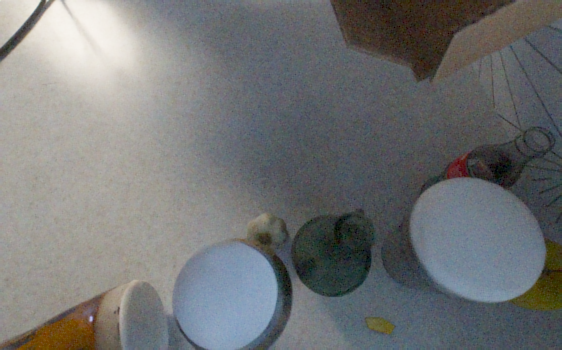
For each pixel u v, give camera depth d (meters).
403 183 0.461
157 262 0.417
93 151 0.462
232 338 0.240
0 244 0.420
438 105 0.503
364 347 0.393
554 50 0.403
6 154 0.457
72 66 0.505
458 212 0.290
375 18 0.275
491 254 0.280
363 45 0.257
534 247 0.284
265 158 0.467
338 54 0.529
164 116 0.483
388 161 0.471
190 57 0.518
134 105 0.487
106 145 0.466
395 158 0.473
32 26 0.524
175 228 0.431
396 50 0.269
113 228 0.429
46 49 0.512
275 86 0.506
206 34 0.533
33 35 0.519
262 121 0.486
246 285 0.248
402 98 0.506
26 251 0.418
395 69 0.522
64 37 0.520
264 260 0.259
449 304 0.412
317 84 0.510
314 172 0.462
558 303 0.357
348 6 0.269
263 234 0.397
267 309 0.247
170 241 0.425
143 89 0.497
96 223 0.431
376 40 0.265
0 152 0.458
